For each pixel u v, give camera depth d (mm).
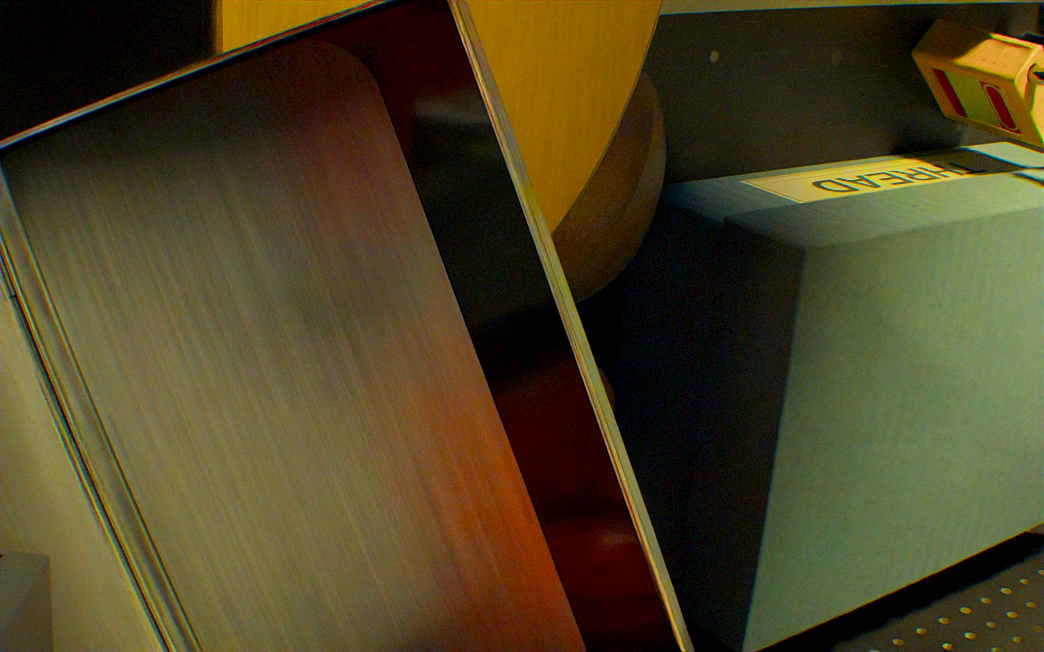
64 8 311
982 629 489
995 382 451
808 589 429
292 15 235
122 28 321
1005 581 523
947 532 466
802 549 419
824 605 437
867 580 447
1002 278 432
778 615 424
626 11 276
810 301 380
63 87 318
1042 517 506
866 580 447
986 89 468
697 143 440
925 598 509
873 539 440
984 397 450
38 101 315
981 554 543
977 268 422
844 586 440
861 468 422
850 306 391
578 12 269
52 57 313
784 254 378
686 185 438
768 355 390
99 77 322
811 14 449
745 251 390
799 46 451
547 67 269
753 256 388
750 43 438
